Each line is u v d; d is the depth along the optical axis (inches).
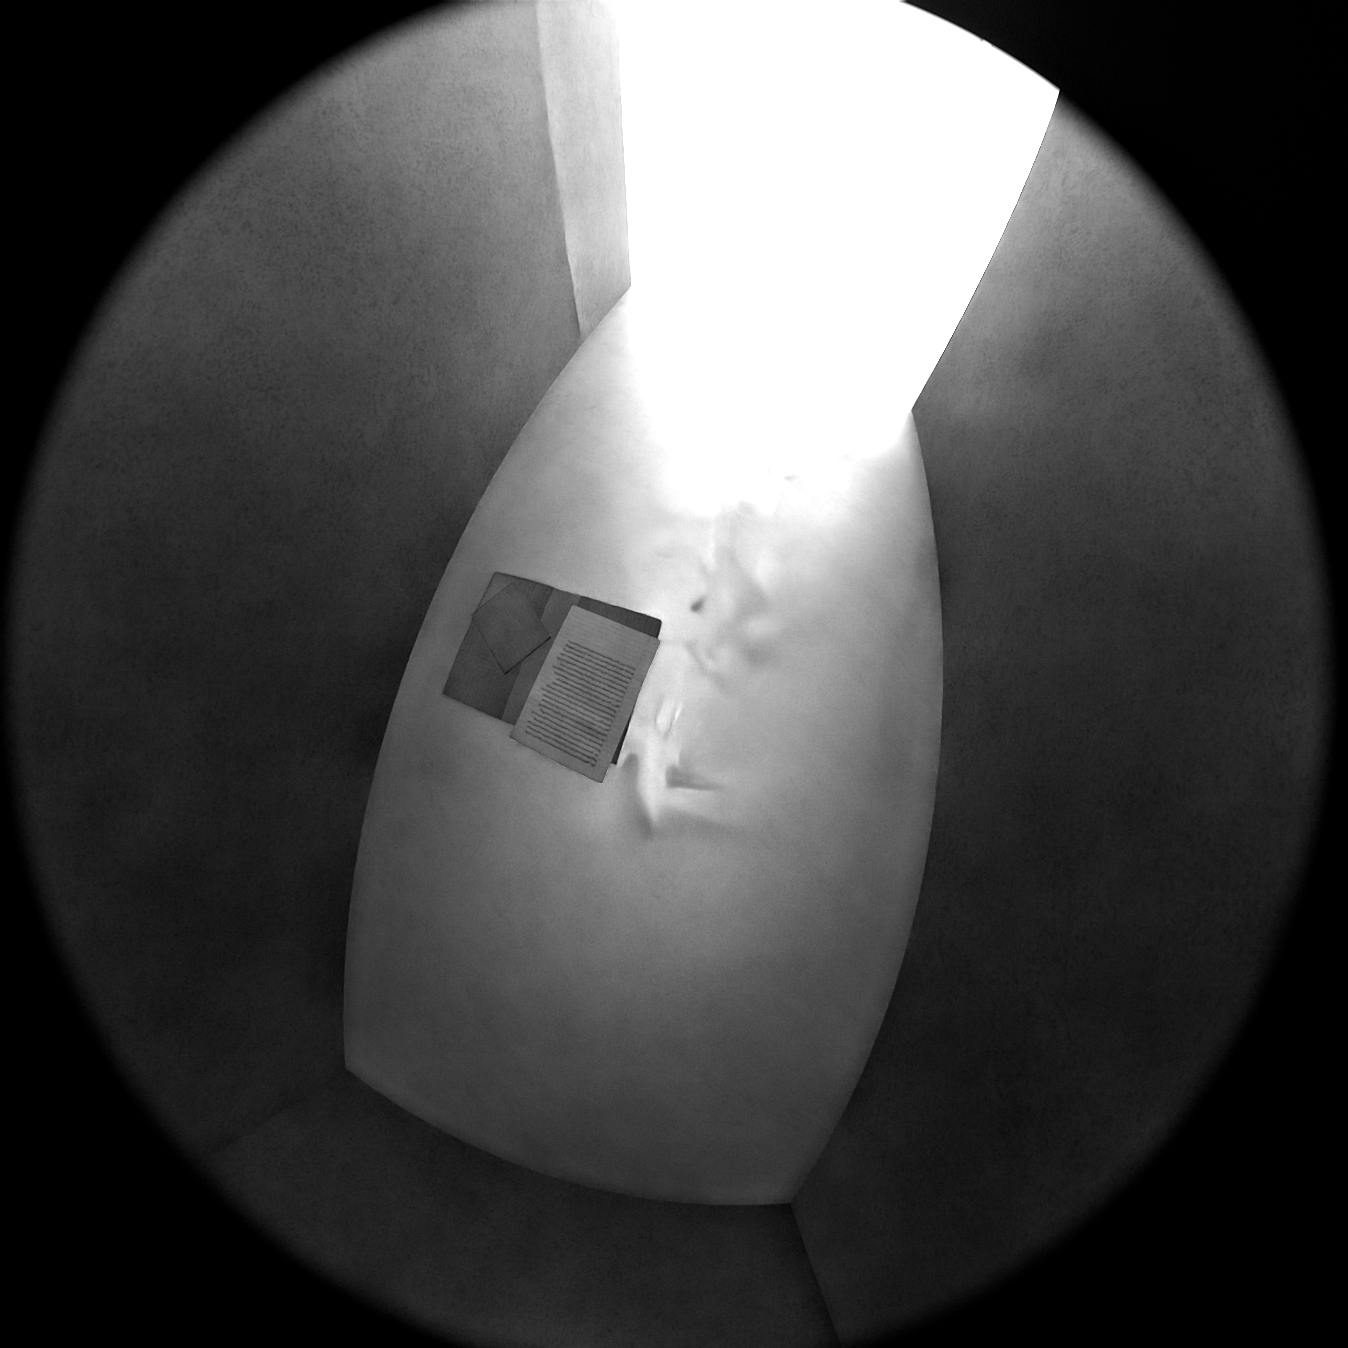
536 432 26.38
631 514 23.92
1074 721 10.01
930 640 21.70
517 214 13.70
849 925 17.20
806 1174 11.60
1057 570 11.74
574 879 18.04
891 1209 5.14
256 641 10.07
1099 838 7.35
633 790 19.34
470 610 22.09
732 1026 15.72
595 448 25.69
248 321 4.48
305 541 11.62
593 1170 12.11
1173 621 5.30
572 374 28.64
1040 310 9.23
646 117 35.30
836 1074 14.36
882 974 16.22
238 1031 5.78
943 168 26.75
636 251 41.31
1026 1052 5.98
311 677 13.60
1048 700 11.77
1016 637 14.55
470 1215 6.32
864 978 16.22
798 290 37.15
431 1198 6.35
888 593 22.55
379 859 17.80
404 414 14.81
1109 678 8.38
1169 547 5.24
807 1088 14.18
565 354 28.22
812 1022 15.60
